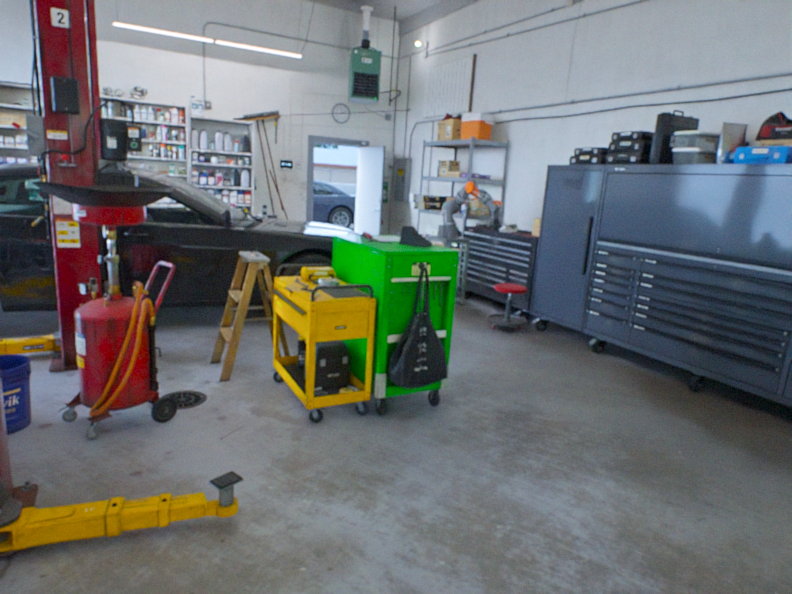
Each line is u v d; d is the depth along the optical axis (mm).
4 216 4113
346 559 2010
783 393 3436
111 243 2799
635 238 4363
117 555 1954
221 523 2170
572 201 4950
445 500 2428
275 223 5451
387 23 9179
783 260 3395
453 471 2681
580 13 5750
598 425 3329
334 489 2459
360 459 2739
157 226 4539
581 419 3402
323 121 9024
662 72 4924
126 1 7339
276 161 8797
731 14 4355
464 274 6391
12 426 2761
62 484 2363
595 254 4733
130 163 7688
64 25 3288
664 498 2560
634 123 5214
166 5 7573
